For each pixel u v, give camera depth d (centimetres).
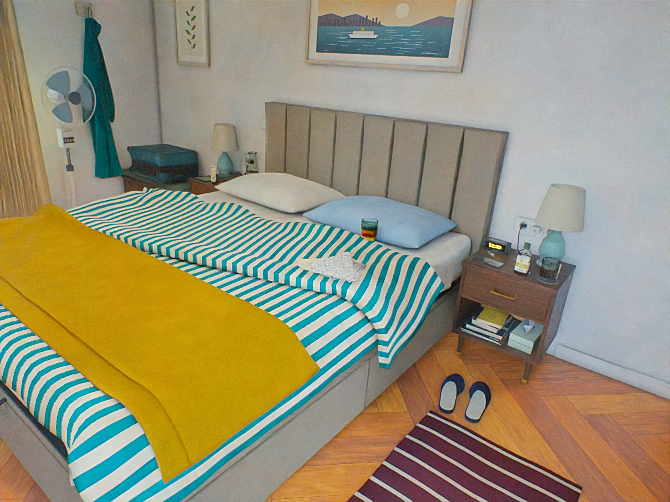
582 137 217.2
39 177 321.9
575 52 210.5
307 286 167.1
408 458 174.7
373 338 165.6
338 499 156.8
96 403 103.8
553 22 212.9
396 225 223.9
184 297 152.9
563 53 213.5
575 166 222.1
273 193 267.6
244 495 138.6
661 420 207.1
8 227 201.9
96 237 189.1
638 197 209.5
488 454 179.6
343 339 152.2
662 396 222.7
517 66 226.8
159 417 102.8
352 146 287.7
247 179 285.9
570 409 209.8
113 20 363.9
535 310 210.1
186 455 103.2
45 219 207.4
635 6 193.4
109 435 96.6
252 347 126.9
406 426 192.0
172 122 409.0
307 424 157.7
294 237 213.1
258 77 333.1
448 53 244.2
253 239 207.1
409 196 271.7
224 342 128.0
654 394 224.9
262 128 342.1
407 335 175.9
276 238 210.4
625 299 223.1
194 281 155.3
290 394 131.9
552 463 178.7
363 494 158.2
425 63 253.2
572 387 225.5
